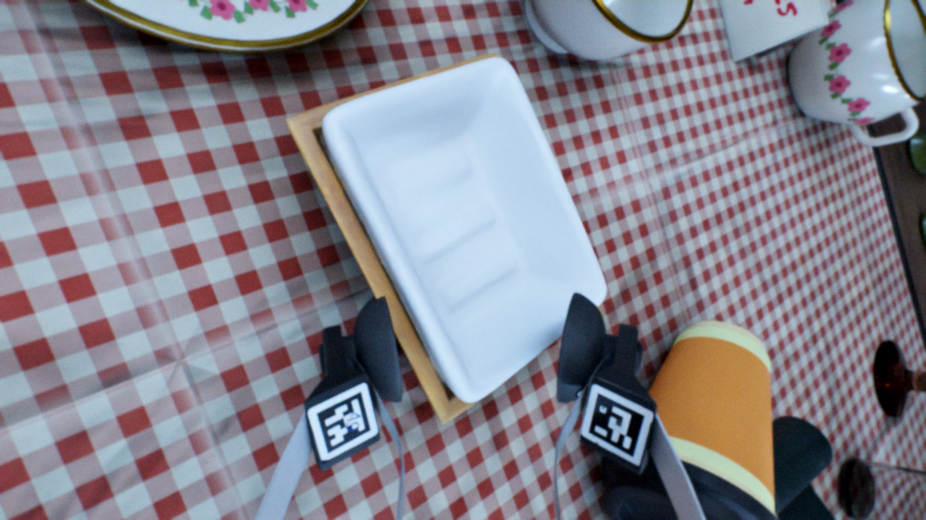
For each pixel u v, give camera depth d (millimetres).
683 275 311
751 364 250
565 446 249
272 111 189
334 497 188
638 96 304
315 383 188
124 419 157
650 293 293
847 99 365
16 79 151
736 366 246
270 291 183
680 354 265
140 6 154
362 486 194
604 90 289
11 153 149
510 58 254
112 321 158
